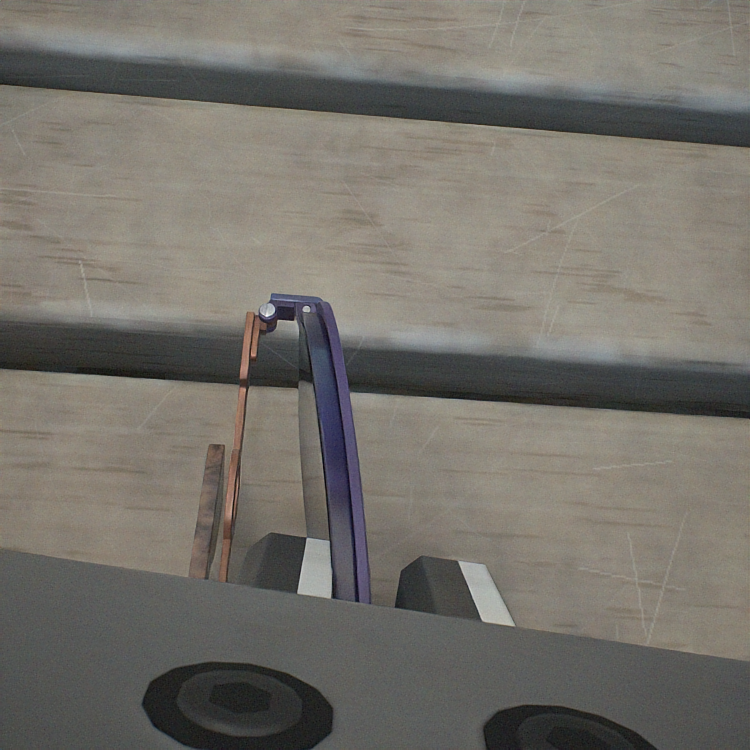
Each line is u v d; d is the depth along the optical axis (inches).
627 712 2.24
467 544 6.97
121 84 8.59
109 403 7.12
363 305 7.57
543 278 7.78
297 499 6.98
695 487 7.26
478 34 8.59
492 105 8.68
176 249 7.61
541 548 7.00
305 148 8.03
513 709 2.16
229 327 7.47
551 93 8.56
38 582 2.40
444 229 7.87
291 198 7.85
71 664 2.07
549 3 8.78
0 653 2.07
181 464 7.00
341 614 2.49
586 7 8.80
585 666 2.43
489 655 2.40
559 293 7.74
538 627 6.80
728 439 7.42
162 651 2.18
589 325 7.67
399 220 7.86
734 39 8.81
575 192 8.09
